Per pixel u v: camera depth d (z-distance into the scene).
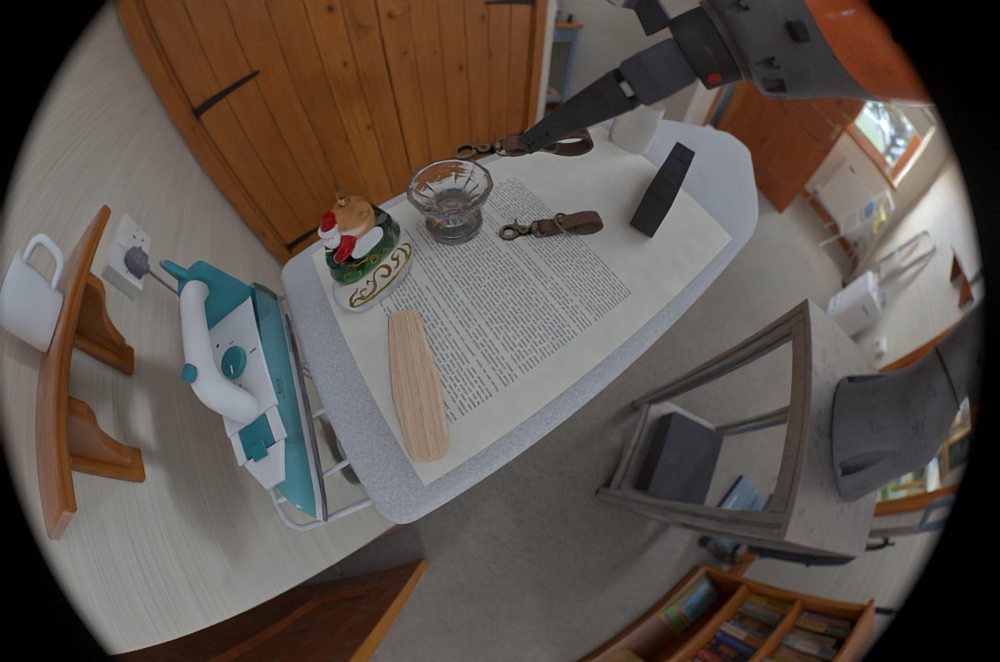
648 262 0.364
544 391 0.300
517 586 0.867
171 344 0.349
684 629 0.632
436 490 0.262
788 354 1.205
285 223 1.135
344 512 0.264
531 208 0.398
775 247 1.531
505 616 0.811
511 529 0.965
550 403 0.296
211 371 0.192
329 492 0.646
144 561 0.103
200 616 0.120
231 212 0.867
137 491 0.152
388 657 0.701
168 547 0.150
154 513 0.161
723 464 1.011
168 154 0.445
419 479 0.266
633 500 0.725
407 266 0.341
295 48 0.584
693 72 0.113
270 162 0.873
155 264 0.354
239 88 0.565
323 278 0.357
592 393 0.301
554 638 0.756
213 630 0.305
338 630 0.412
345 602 0.603
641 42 1.083
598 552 0.911
